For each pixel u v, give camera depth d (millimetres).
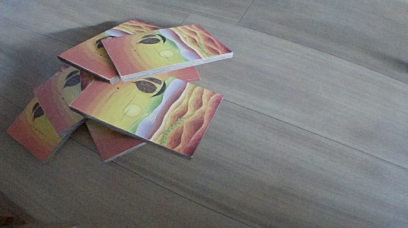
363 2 507
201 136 332
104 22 525
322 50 450
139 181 366
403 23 474
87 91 346
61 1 582
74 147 397
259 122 395
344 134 375
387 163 347
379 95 400
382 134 369
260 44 465
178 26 500
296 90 416
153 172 371
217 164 370
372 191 331
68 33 521
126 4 547
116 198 356
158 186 361
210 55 398
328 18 487
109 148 365
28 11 581
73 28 527
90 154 390
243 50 461
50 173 379
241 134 388
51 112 385
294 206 334
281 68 438
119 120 325
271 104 408
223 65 448
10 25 563
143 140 320
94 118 324
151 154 384
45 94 403
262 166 364
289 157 367
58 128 371
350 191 335
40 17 561
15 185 371
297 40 464
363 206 323
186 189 356
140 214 344
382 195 327
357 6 502
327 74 426
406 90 401
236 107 410
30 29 544
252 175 359
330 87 414
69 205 354
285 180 352
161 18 515
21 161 391
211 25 495
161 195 355
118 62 358
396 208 315
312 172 354
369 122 380
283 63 442
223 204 343
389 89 404
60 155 392
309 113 396
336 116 390
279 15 497
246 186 353
